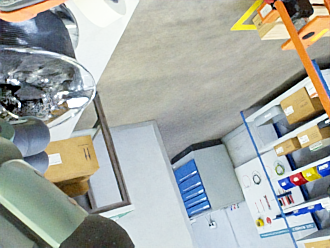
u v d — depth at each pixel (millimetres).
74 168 2319
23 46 275
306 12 1646
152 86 2651
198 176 4943
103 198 2944
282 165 4359
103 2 264
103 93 2483
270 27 2067
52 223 64
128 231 2925
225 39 2318
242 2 1961
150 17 1808
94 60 443
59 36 318
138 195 3079
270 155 4504
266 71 3178
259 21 2132
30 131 109
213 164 5084
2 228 63
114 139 3188
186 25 1996
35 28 292
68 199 70
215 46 2366
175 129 4024
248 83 3331
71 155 2342
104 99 2586
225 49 2462
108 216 2093
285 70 3328
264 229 4809
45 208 65
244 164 4951
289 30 1616
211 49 2389
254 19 2163
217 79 2962
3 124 105
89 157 2393
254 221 4957
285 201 4408
